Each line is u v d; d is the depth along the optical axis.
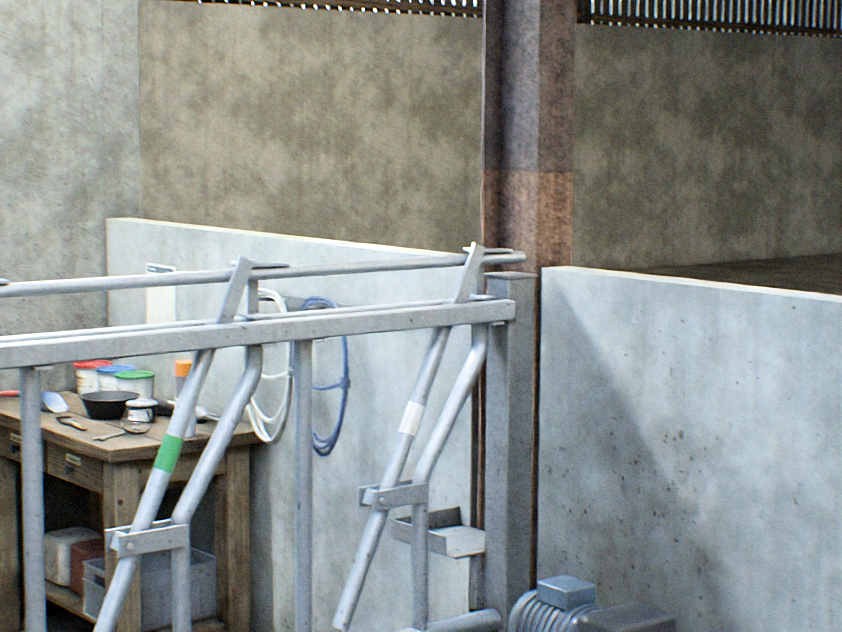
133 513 5.162
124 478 5.129
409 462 4.807
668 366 3.965
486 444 4.315
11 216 5.949
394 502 4.045
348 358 5.012
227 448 5.364
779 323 3.688
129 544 3.576
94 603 5.419
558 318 4.259
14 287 3.377
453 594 4.688
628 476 4.099
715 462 3.868
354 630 5.090
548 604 3.944
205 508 5.757
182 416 3.655
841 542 3.595
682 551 3.972
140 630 5.221
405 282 4.760
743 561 3.821
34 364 3.364
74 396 5.987
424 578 4.149
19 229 5.973
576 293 4.199
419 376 4.101
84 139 6.100
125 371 5.849
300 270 3.822
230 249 5.504
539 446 4.353
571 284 4.212
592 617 3.777
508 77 4.440
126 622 5.185
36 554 3.461
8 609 5.923
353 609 4.016
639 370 4.042
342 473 5.081
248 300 3.792
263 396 5.407
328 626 5.202
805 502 3.666
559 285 4.247
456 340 4.595
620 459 4.117
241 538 5.429
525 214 4.425
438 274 4.637
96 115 6.121
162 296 5.882
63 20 6.000
